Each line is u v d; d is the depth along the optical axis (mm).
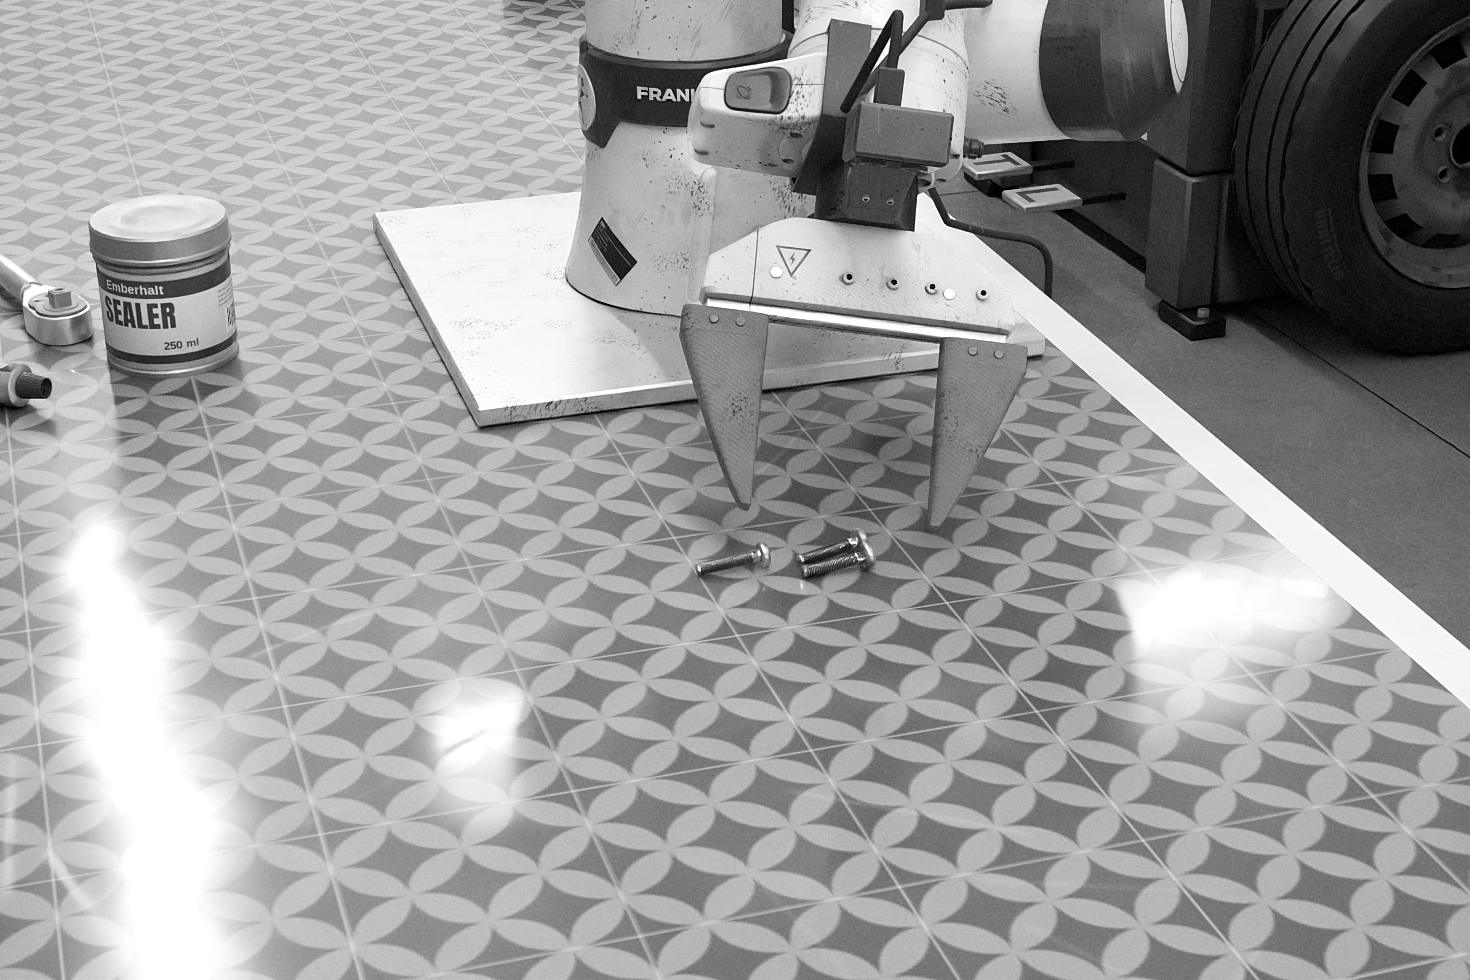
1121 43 1160
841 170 1115
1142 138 3607
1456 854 886
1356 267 3365
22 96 1771
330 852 888
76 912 855
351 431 1229
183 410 1253
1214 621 1047
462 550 1109
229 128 1698
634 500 1156
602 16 1305
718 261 1103
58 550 1109
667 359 1283
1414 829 901
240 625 1045
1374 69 3237
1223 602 1062
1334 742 957
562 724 970
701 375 1093
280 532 1126
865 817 909
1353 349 3534
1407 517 3033
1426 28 3242
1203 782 930
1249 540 1117
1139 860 883
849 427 1233
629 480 1176
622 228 1340
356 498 1158
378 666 1012
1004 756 948
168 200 1313
